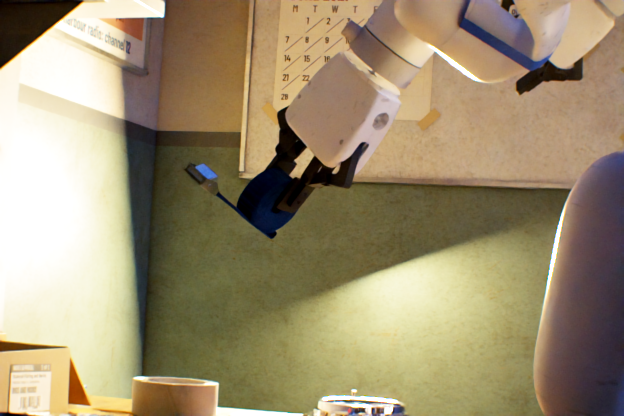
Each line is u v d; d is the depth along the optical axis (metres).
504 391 2.217
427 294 2.266
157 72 2.416
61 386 1.464
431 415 2.247
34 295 1.945
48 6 1.659
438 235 2.269
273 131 2.354
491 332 2.231
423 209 2.280
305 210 2.336
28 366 1.378
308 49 2.348
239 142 2.379
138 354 2.373
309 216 2.333
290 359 2.322
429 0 1.168
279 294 2.337
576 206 0.834
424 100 2.283
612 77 2.200
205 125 2.399
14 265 1.877
